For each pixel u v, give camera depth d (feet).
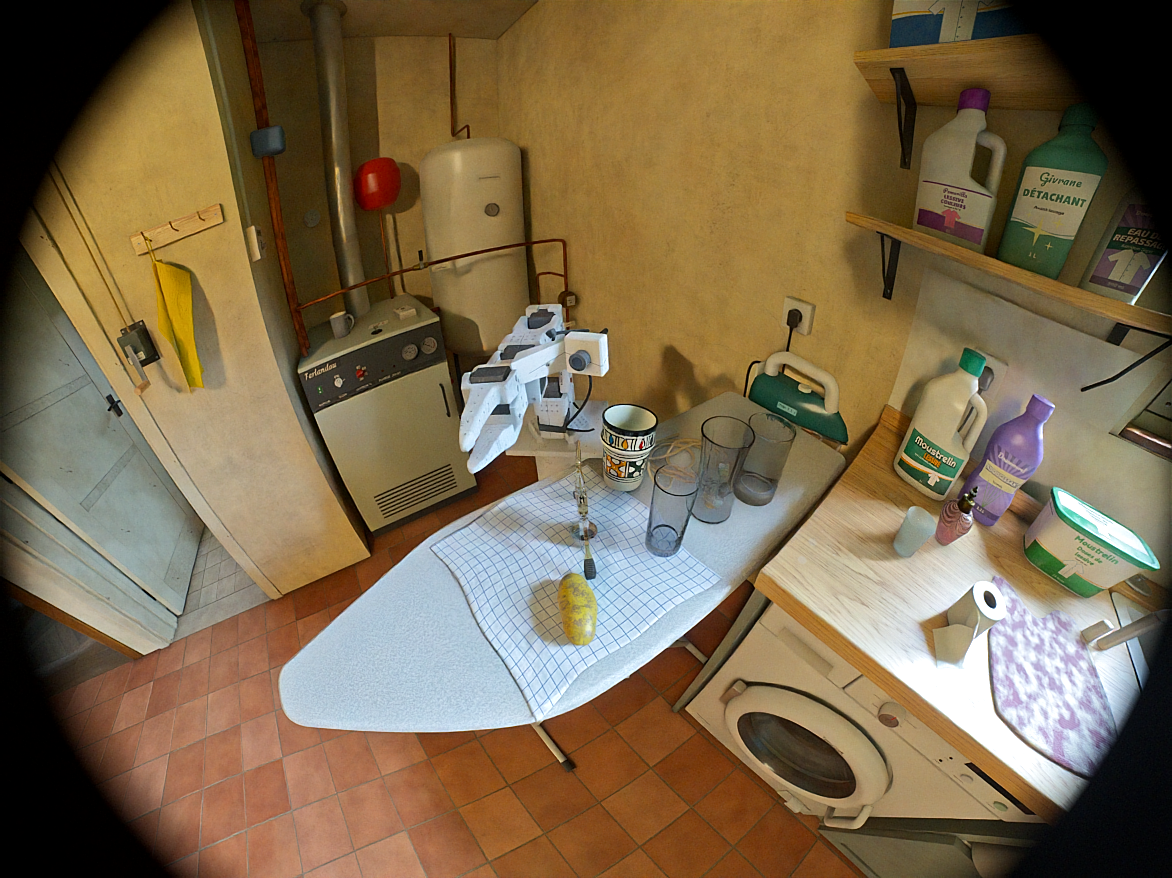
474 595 1.501
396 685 1.110
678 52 2.205
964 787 0.688
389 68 3.417
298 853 1.437
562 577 1.593
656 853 1.877
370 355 3.989
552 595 1.516
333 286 5.130
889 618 1.114
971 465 1.661
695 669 3.643
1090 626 0.650
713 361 3.899
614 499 1.967
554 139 4.301
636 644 1.319
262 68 2.292
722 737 2.728
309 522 4.057
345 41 2.729
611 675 1.216
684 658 3.779
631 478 1.940
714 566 1.604
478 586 1.541
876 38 1.042
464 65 4.064
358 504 4.749
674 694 3.408
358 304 4.799
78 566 1.765
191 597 3.543
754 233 2.818
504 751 2.853
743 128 2.288
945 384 1.410
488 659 1.260
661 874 1.693
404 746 2.719
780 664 1.756
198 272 1.961
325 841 1.605
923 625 1.030
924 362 1.939
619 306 4.824
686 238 3.477
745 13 1.526
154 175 1.276
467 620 1.401
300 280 4.652
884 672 0.939
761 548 1.660
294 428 3.472
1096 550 0.729
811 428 2.490
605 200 4.148
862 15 1.005
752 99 2.038
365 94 3.494
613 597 1.503
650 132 3.078
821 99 1.605
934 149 1.009
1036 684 0.614
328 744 2.490
